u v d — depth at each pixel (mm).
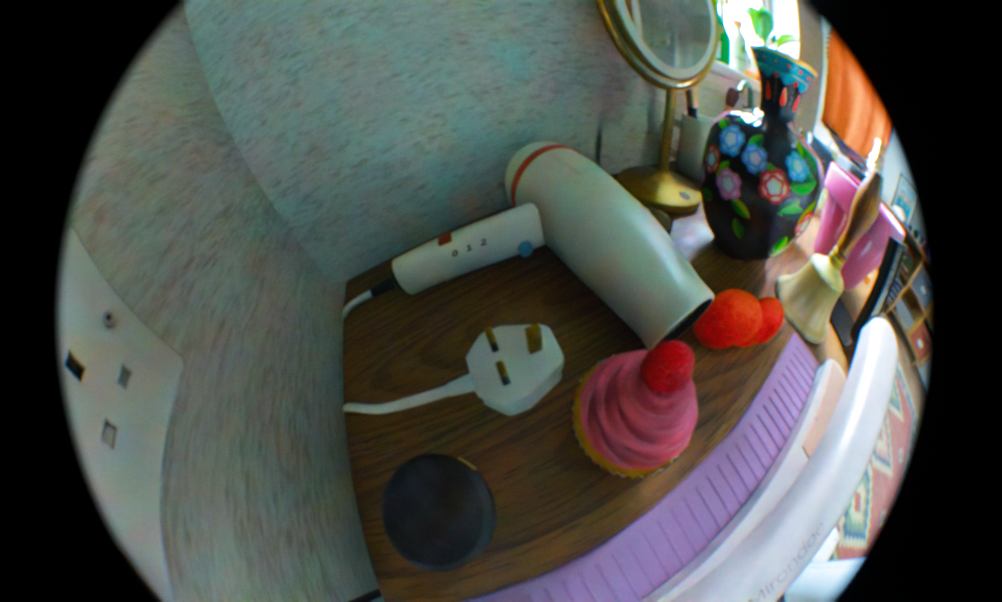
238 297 127
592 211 146
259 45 76
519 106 233
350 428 162
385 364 191
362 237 276
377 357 197
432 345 194
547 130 265
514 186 204
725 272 175
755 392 112
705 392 126
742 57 187
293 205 210
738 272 171
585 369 157
